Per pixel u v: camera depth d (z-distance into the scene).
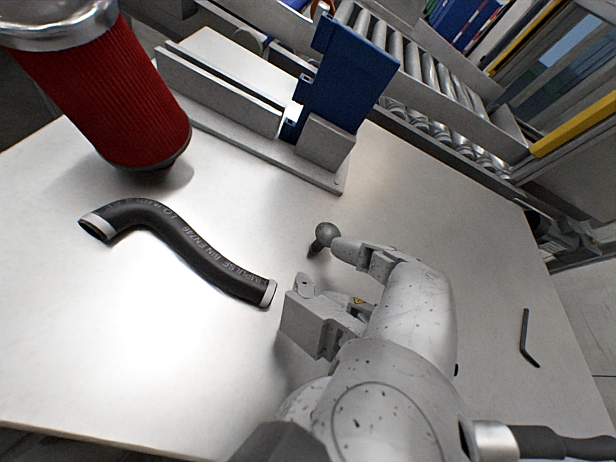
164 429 0.166
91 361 0.168
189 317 0.203
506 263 0.440
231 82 0.306
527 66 0.842
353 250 0.208
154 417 0.167
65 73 0.146
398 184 0.426
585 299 1.896
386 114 0.551
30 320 0.166
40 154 0.219
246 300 0.228
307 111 0.303
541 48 0.799
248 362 0.204
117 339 0.179
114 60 0.156
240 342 0.209
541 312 0.409
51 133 0.232
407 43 0.962
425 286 0.125
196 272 0.223
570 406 0.329
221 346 0.202
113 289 0.192
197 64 0.298
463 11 4.733
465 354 0.301
